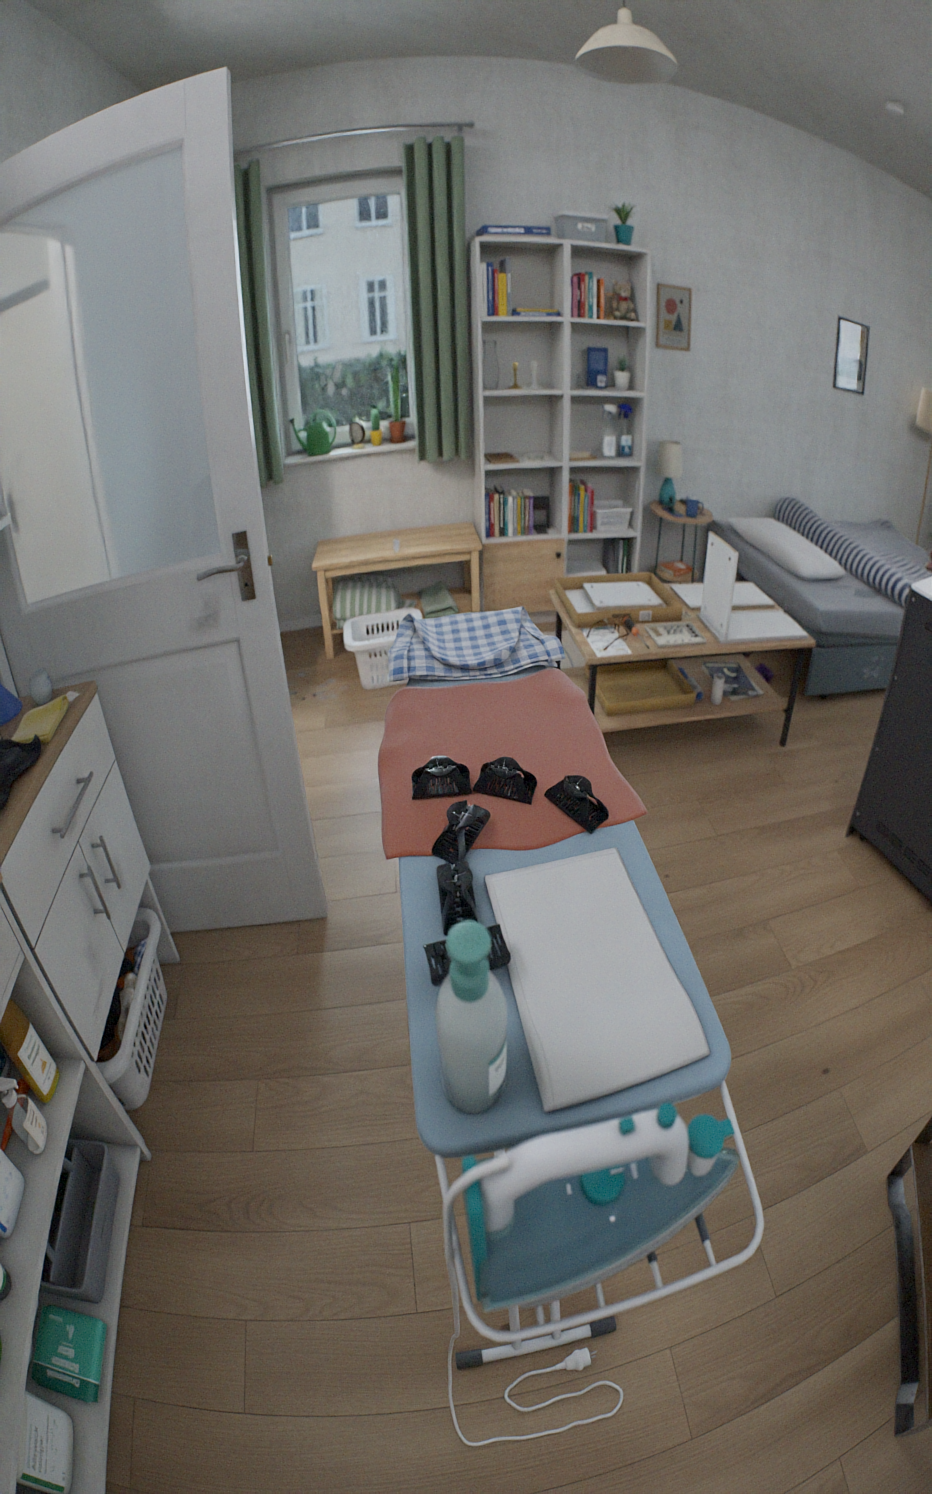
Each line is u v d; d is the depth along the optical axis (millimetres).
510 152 2550
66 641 1399
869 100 1738
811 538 3270
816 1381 865
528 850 823
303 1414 928
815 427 3466
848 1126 1304
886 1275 988
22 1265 748
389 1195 1319
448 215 2650
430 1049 610
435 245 2711
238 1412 910
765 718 2766
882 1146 1235
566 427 3038
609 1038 584
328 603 3535
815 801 2297
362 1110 1489
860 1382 827
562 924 720
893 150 2171
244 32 1649
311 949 1889
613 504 3478
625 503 3440
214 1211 1257
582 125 2496
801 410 3404
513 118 2455
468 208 2683
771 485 3643
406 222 2598
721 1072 563
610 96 2413
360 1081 1552
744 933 1843
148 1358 959
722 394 3324
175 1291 1092
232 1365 987
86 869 1262
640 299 2823
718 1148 428
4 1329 647
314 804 2422
